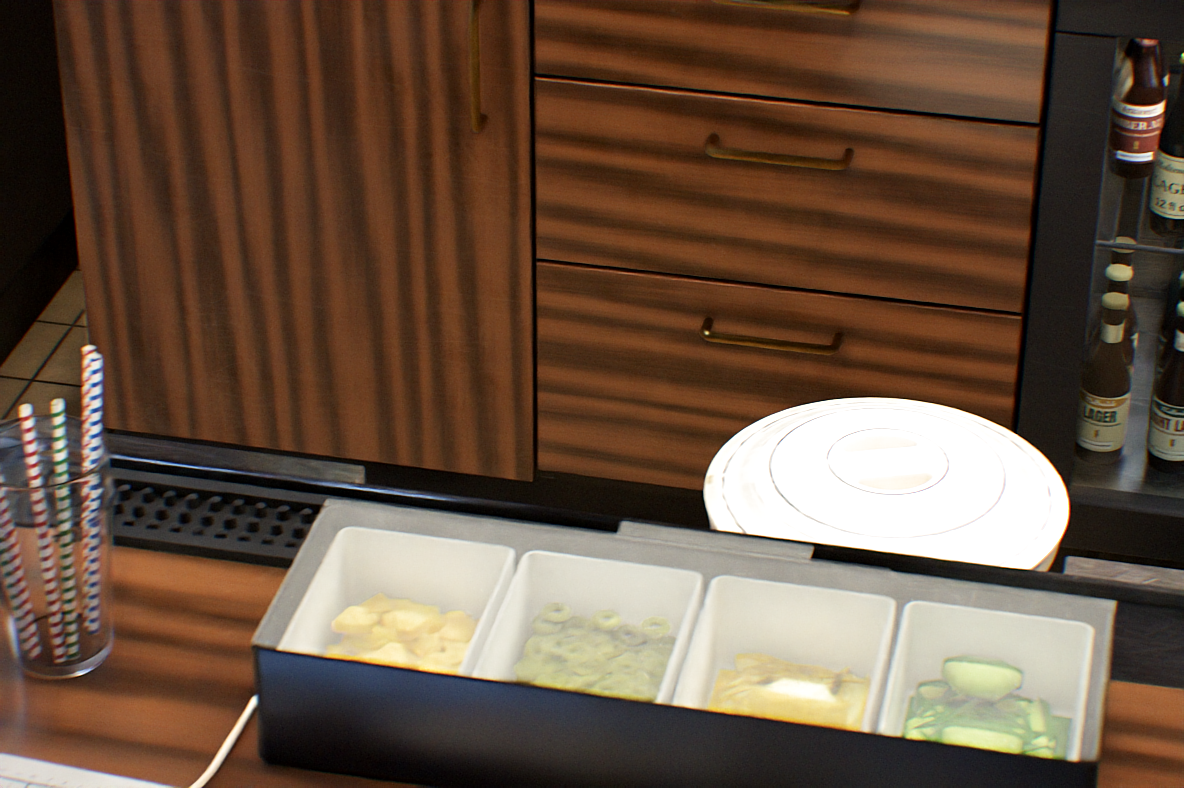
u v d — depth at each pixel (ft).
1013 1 10.640
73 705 5.829
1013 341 11.374
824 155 11.135
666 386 11.834
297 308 12.033
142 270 12.105
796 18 10.865
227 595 6.151
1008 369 11.444
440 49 11.261
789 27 10.890
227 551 6.306
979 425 10.145
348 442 12.330
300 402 12.277
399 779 5.623
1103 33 10.618
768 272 11.455
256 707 5.826
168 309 12.178
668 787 5.483
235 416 12.390
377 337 12.020
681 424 11.914
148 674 5.917
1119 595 6.211
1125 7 10.547
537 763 5.523
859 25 10.824
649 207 11.420
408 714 5.530
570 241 11.579
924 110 10.945
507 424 12.103
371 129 11.514
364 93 11.436
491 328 11.875
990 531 9.523
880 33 10.822
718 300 11.571
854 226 11.265
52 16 13.816
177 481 6.533
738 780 5.437
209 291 12.086
